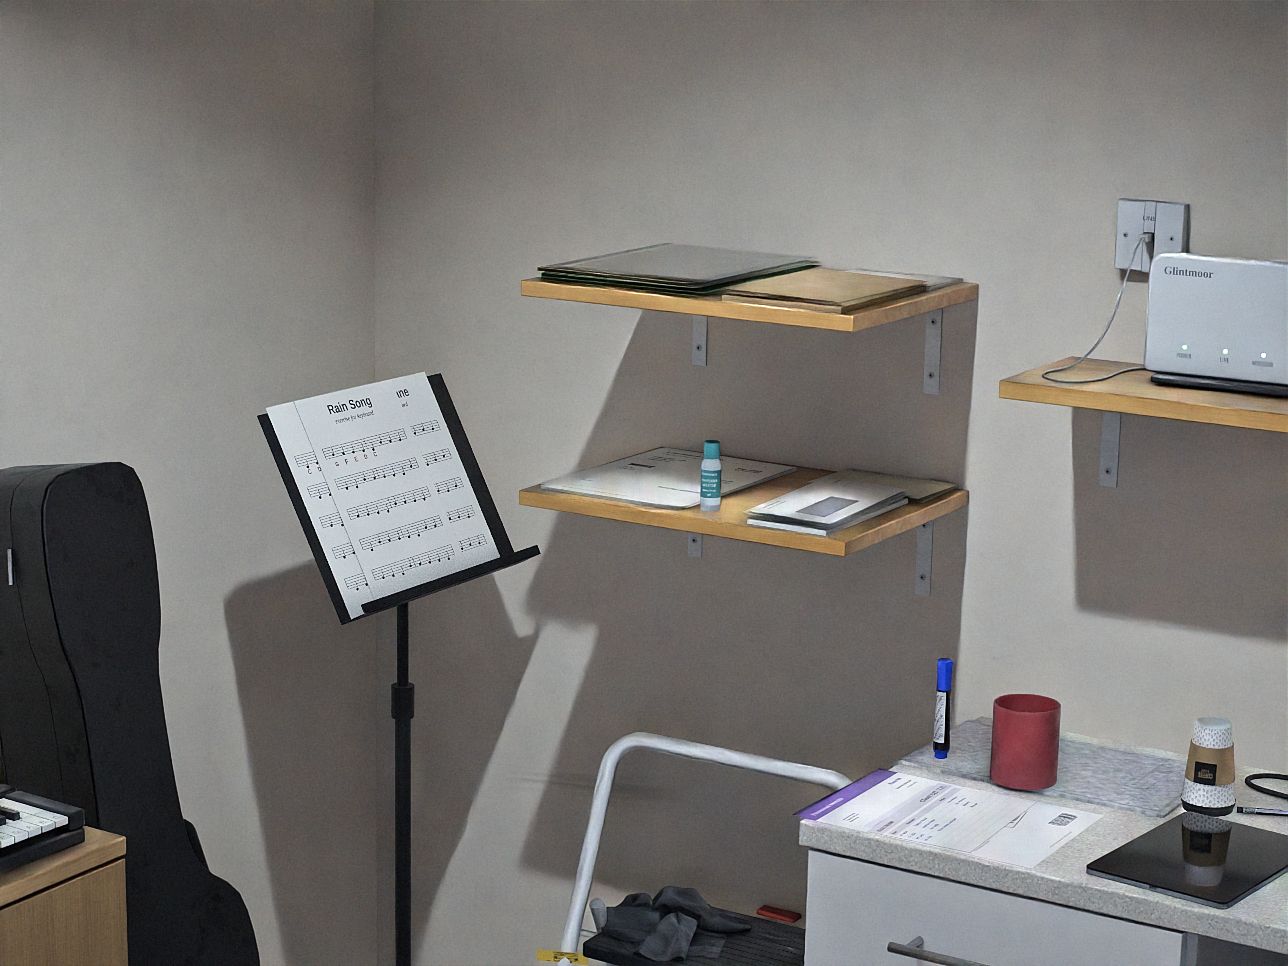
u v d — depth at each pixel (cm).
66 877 281.0
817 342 348.2
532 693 383.5
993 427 336.6
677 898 347.2
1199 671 327.3
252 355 364.4
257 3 355.7
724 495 334.0
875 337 343.5
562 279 330.1
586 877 350.6
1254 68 310.4
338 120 373.9
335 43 371.0
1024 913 289.8
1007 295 332.4
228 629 367.7
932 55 332.2
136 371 344.7
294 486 338.5
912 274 337.5
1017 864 290.4
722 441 358.7
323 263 375.2
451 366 381.1
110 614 319.2
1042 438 333.3
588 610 375.6
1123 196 321.9
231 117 354.2
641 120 356.8
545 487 335.7
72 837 283.2
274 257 365.7
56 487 312.2
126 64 335.6
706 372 358.2
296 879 388.4
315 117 369.4
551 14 361.5
